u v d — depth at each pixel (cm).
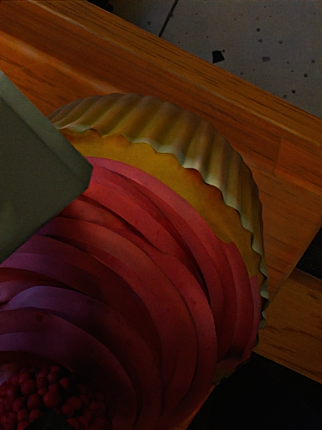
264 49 105.4
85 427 15.1
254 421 16.6
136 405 16.1
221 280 17.6
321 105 106.7
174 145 18.0
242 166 20.0
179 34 106.6
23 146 9.3
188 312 16.7
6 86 9.6
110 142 17.7
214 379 19.4
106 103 19.7
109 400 16.2
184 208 17.4
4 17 26.5
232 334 17.8
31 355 15.8
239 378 18.1
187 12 105.4
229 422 17.1
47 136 9.5
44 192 9.5
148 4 105.8
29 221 9.5
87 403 15.3
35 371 15.6
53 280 16.5
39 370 15.6
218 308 17.7
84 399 15.3
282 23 103.8
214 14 104.9
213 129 20.0
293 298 38.5
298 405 16.1
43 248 16.6
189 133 19.1
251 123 27.5
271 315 39.0
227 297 17.7
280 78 106.4
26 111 9.5
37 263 16.5
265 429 16.2
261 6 103.5
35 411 14.9
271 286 27.3
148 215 17.2
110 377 16.1
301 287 38.4
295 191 25.9
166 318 16.7
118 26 29.1
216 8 104.5
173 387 17.4
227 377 19.5
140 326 16.8
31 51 25.8
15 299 16.6
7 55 25.9
